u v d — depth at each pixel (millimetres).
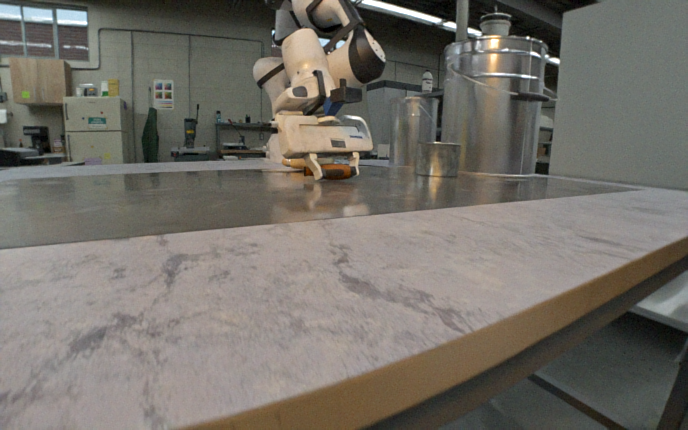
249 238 241
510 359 163
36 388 81
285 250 216
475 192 523
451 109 924
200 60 4607
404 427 132
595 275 177
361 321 130
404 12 4530
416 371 111
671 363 1398
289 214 323
